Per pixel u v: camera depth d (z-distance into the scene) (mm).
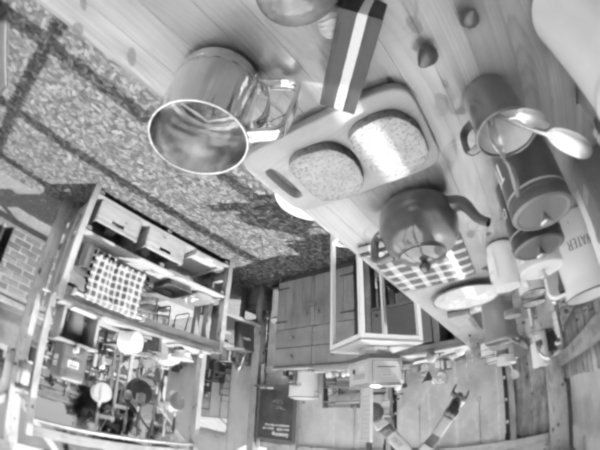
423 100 401
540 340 916
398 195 540
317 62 365
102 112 1518
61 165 1880
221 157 379
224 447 5588
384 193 575
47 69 1237
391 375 1653
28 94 1348
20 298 2580
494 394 2011
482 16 286
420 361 2105
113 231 2312
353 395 2717
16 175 1960
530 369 1909
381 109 400
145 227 2389
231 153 375
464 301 1049
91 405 20335
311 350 2630
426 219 495
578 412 1302
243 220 2388
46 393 6191
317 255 2812
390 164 460
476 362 2227
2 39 994
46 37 1082
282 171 512
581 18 185
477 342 1762
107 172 1950
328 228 682
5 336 2363
